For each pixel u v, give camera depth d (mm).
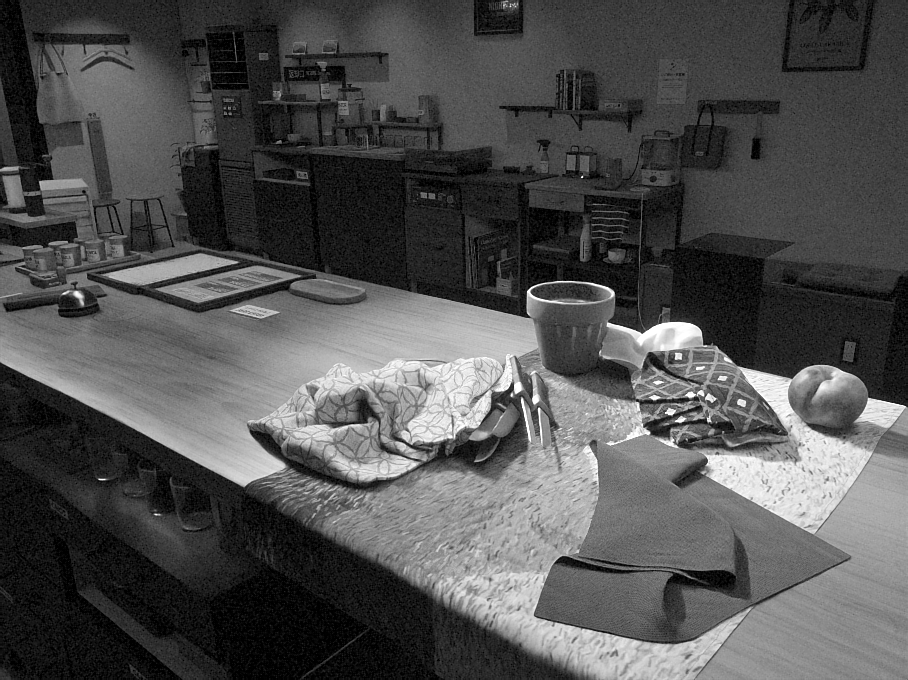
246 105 5968
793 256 3945
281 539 936
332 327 1564
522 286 4599
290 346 1463
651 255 4197
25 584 1771
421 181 5042
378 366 1356
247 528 984
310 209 5641
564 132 4601
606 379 1275
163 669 1415
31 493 1585
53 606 1682
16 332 1580
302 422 1081
